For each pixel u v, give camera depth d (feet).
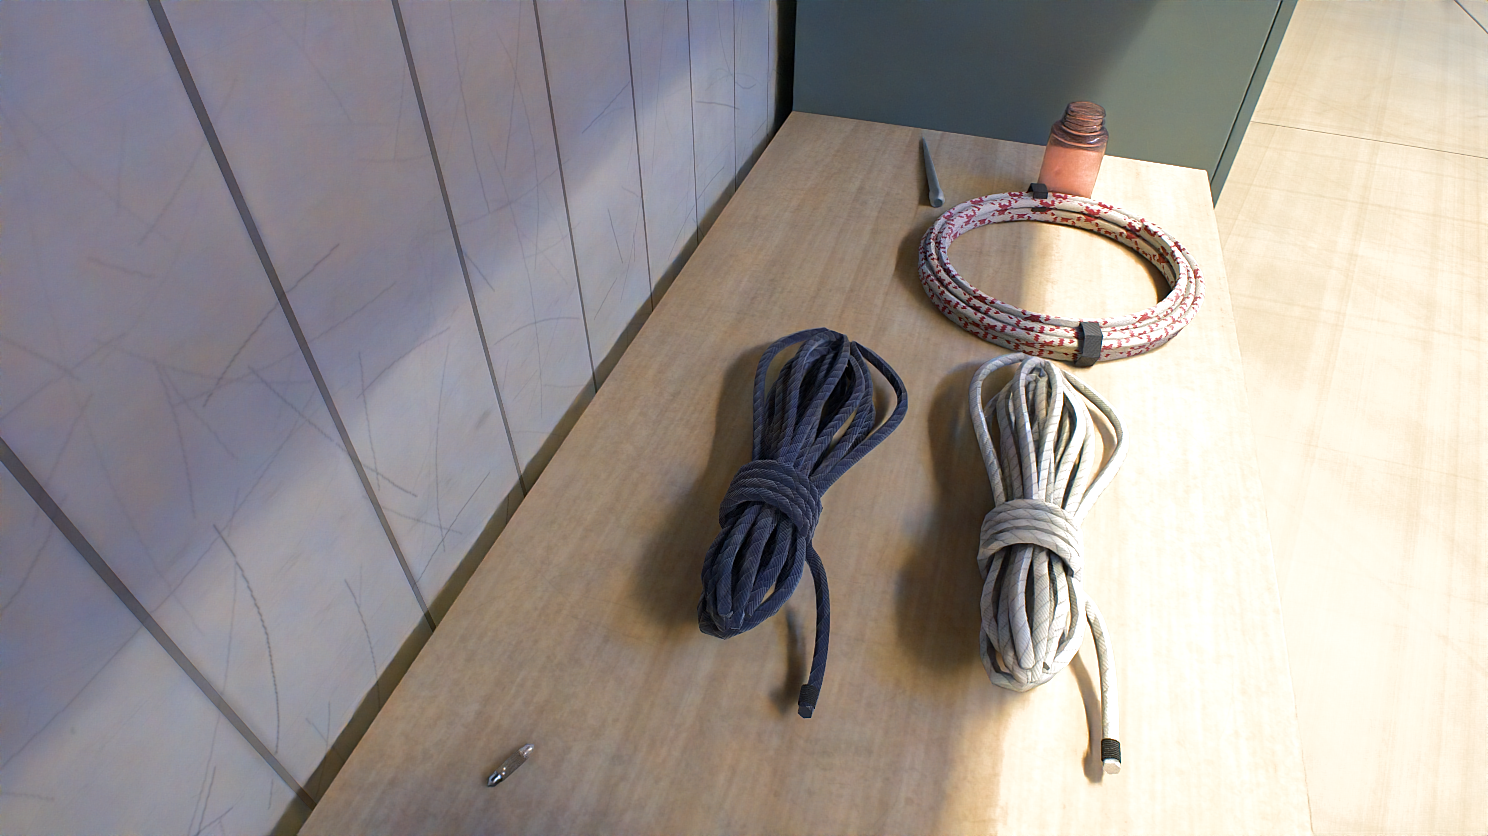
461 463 2.010
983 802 1.576
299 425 1.467
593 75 2.211
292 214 1.348
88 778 1.189
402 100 1.537
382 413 1.683
